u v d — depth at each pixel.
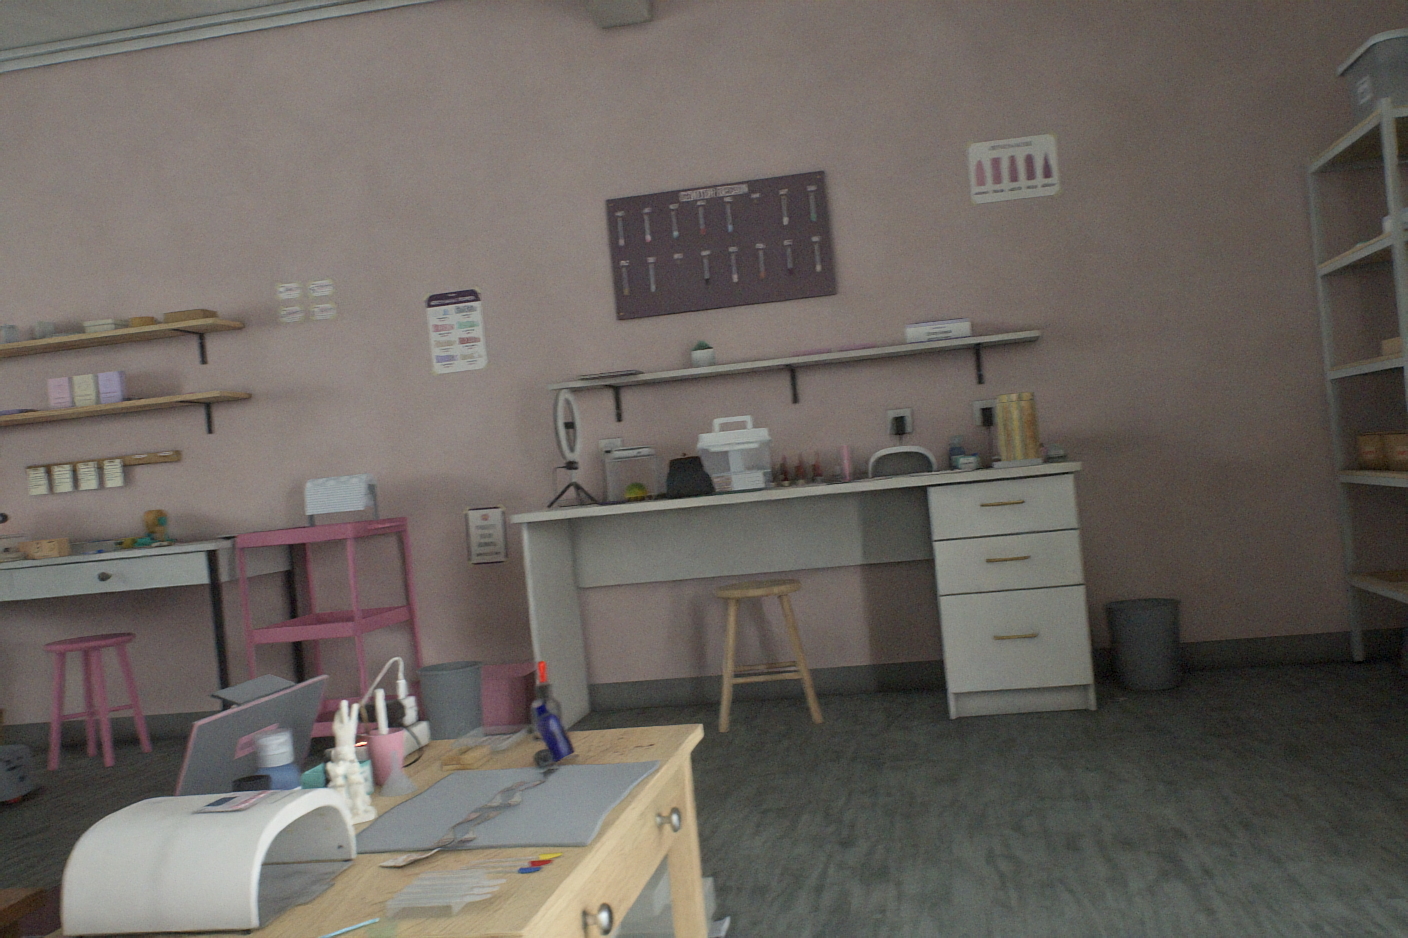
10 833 3.782
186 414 5.131
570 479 4.873
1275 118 4.429
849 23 4.664
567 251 4.857
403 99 4.953
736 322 4.755
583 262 4.847
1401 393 4.379
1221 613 4.490
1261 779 3.076
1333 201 4.403
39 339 4.990
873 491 4.644
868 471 4.685
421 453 4.970
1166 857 2.584
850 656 4.709
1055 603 4.022
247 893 1.231
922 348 4.447
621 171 4.816
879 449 4.677
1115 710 3.995
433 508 4.966
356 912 1.265
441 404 4.952
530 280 4.883
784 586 4.279
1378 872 2.386
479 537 4.936
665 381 4.804
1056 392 4.569
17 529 5.267
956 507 4.067
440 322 4.945
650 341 4.810
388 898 1.300
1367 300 4.391
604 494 4.852
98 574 4.560
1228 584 4.485
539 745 1.999
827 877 2.660
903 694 4.600
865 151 4.664
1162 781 3.142
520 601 4.915
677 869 2.001
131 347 5.166
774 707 4.591
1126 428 4.531
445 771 1.876
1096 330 4.542
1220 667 4.495
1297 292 4.428
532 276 4.882
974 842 2.803
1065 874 2.541
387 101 4.964
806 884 2.633
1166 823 2.806
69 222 5.200
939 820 2.995
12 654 5.282
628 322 4.823
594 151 4.832
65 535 5.231
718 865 2.817
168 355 5.139
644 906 2.594
